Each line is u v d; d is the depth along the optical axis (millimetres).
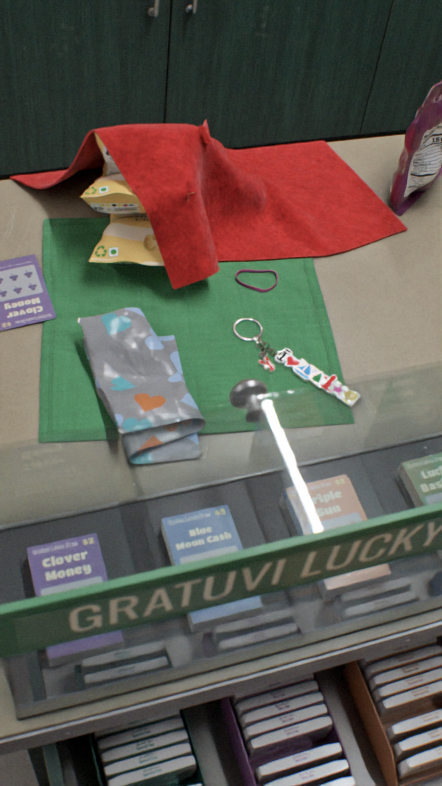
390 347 937
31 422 835
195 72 2225
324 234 1029
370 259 1019
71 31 2032
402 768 833
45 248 977
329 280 991
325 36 2252
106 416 845
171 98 2267
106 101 2216
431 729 871
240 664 708
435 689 870
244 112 2373
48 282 946
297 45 2249
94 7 2001
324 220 1049
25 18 1971
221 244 1000
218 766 865
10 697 674
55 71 2104
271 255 1000
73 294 938
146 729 820
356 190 1090
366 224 1052
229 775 860
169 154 905
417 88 2482
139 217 957
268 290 967
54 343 894
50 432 828
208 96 2296
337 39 2270
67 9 1985
